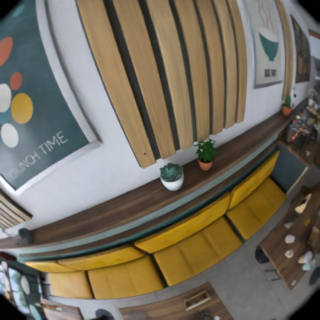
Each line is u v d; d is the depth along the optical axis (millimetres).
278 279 453
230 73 334
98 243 679
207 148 426
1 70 80
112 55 208
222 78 337
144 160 416
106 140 348
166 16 178
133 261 923
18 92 152
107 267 889
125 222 413
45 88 192
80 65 207
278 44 301
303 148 751
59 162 307
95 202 477
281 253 422
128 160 420
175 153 452
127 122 319
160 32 205
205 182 457
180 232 793
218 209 835
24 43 86
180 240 917
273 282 508
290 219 531
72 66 199
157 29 198
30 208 347
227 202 842
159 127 365
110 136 346
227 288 745
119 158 402
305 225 436
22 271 561
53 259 654
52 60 159
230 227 958
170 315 357
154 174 509
